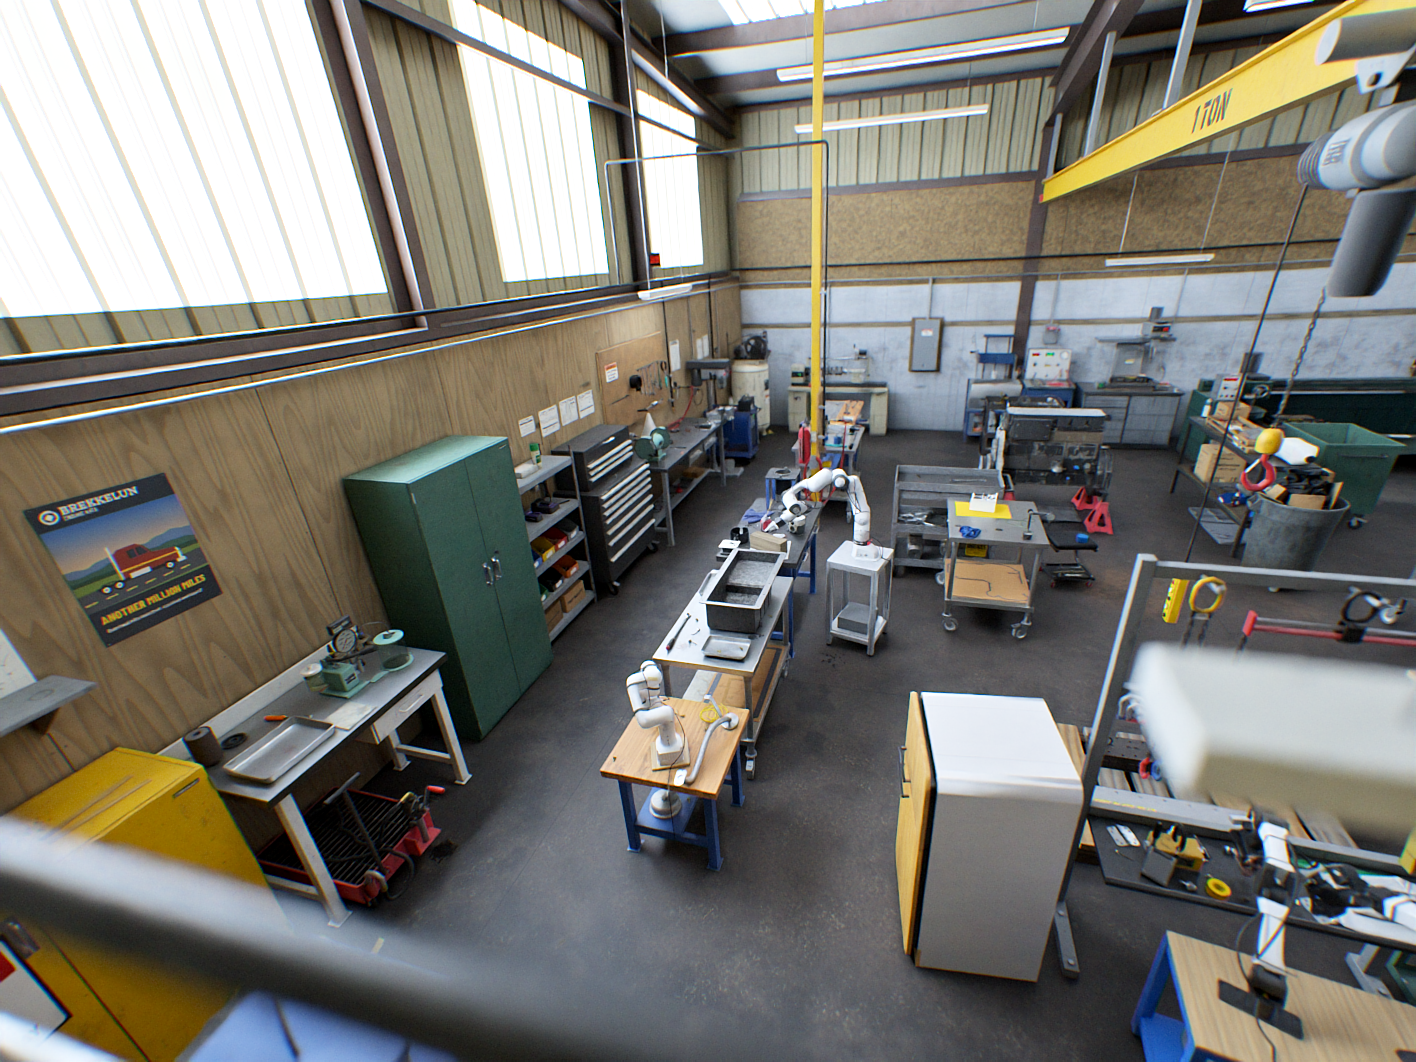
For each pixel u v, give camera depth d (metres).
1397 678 0.467
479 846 3.368
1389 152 1.929
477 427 4.510
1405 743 0.410
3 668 2.267
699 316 8.681
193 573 2.799
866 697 4.354
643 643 5.086
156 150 2.741
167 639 2.728
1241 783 0.418
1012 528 4.753
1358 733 0.419
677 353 8.023
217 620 2.911
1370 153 1.990
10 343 2.385
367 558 3.679
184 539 2.755
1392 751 0.404
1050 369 9.335
